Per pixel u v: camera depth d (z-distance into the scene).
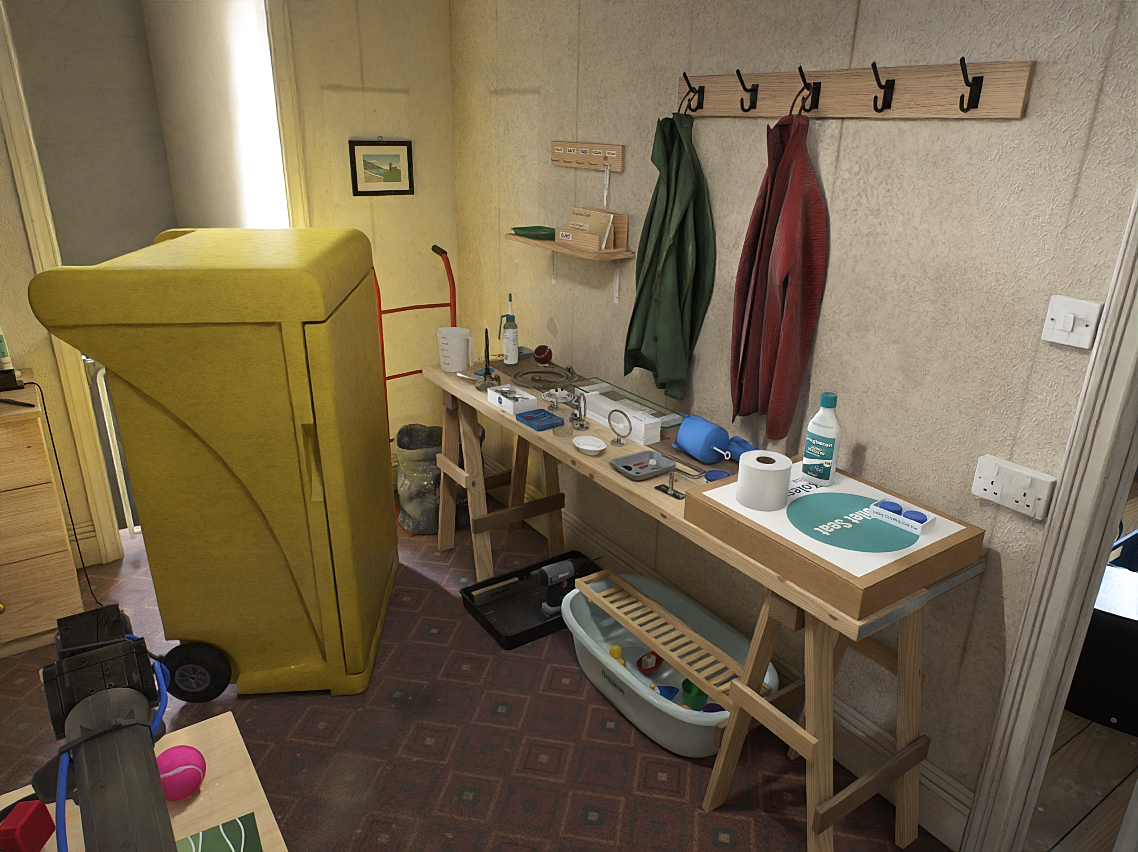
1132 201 1.403
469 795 2.080
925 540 1.635
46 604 2.559
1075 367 1.530
